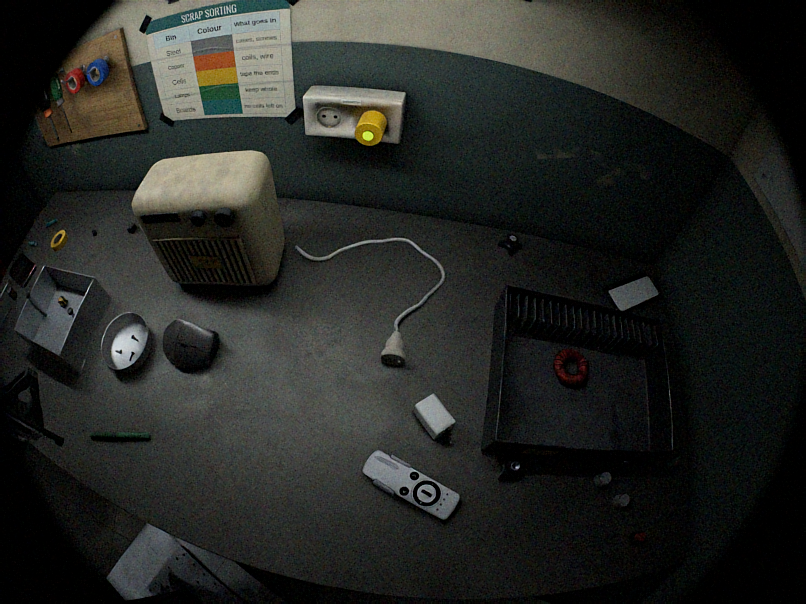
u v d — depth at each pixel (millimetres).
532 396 558
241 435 489
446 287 661
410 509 457
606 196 634
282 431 501
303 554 405
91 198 737
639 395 566
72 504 918
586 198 650
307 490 459
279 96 552
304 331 592
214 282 574
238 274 559
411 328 612
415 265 682
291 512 438
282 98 556
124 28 386
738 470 355
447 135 594
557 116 522
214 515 416
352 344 588
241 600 585
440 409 507
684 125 454
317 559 404
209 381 528
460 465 497
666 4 289
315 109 525
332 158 664
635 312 670
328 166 681
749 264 425
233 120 597
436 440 515
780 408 300
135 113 552
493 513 458
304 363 563
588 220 694
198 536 392
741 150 421
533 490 478
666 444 465
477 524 448
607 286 677
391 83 523
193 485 435
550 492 476
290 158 670
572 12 363
